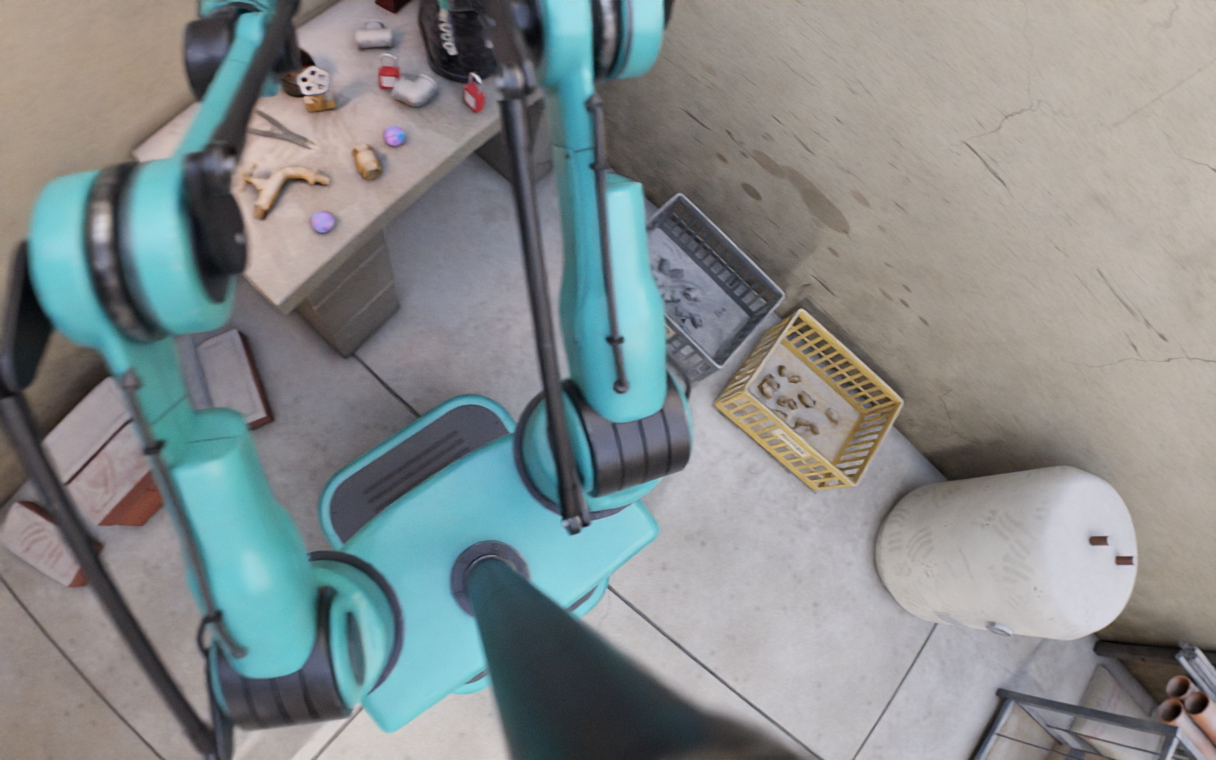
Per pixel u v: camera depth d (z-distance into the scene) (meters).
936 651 1.676
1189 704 1.268
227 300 0.346
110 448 1.192
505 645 0.232
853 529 1.724
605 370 0.504
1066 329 1.139
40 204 0.262
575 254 0.483
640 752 0.090
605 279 0.471
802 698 1.568
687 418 0.544
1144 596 1.486
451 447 1.329
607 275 0.468
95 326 0.284
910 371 1.598
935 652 1.675
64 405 1.277
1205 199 0.764
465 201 1.747
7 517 1.222
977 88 0.935
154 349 0.342
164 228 0.273
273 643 0.407
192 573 0.377
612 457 0.527
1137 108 0.759
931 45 0.937
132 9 0.776
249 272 0.965
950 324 1.375
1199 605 1.333
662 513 1.629
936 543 1.417
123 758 1.203
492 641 0.264
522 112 0.377
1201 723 1.218
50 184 0.272
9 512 1.226
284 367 1.532
